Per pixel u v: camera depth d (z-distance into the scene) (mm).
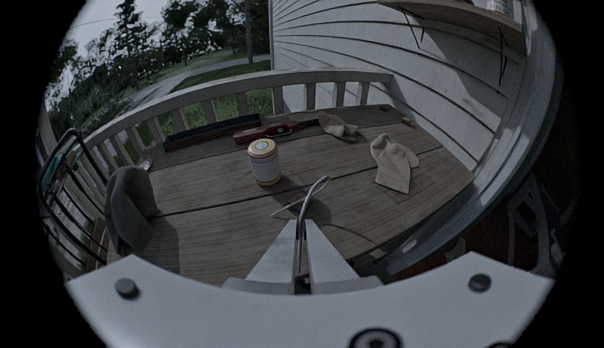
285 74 464
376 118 512
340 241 226
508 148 205
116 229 140
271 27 2639
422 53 399
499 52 153
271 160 265
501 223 857
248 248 213
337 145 396
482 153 298
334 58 957
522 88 129
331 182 311
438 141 434
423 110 481
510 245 617
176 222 227
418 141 426
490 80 216
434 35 328
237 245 214
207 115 473
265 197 282
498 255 640
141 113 345
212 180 305
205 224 233
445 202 268
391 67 558
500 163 235
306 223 136
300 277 191
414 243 624
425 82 435
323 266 60
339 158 361
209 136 402
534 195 506
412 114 540
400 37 456
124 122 323
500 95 204
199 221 236
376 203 275
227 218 246
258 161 257
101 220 391
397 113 557
